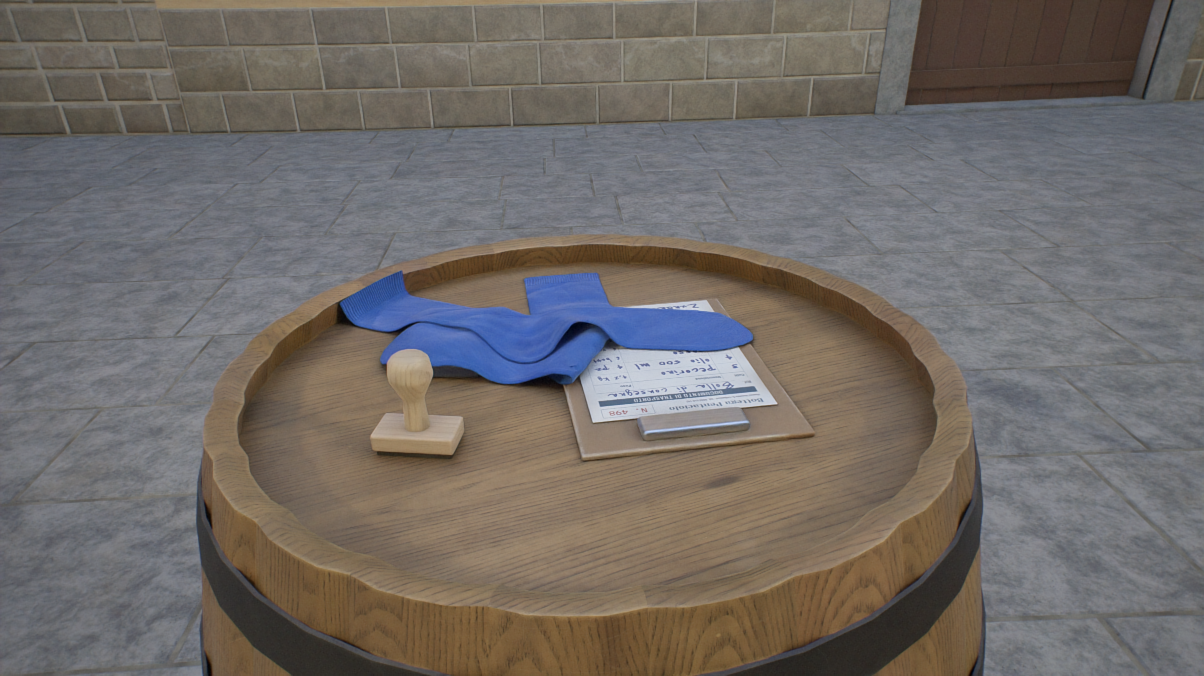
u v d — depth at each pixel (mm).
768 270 722
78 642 1392
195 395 2124
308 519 450
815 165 4063
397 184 3906
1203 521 1614
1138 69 5199
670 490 467
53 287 2807
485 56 4826
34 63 4750
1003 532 1590
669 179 3896
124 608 1458
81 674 1335
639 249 777
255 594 412
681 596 357
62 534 1643
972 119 4924
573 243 780
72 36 4691
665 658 359
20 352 2374
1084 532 1588
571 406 544
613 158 4281
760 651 367
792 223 3273
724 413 519
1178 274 2713
